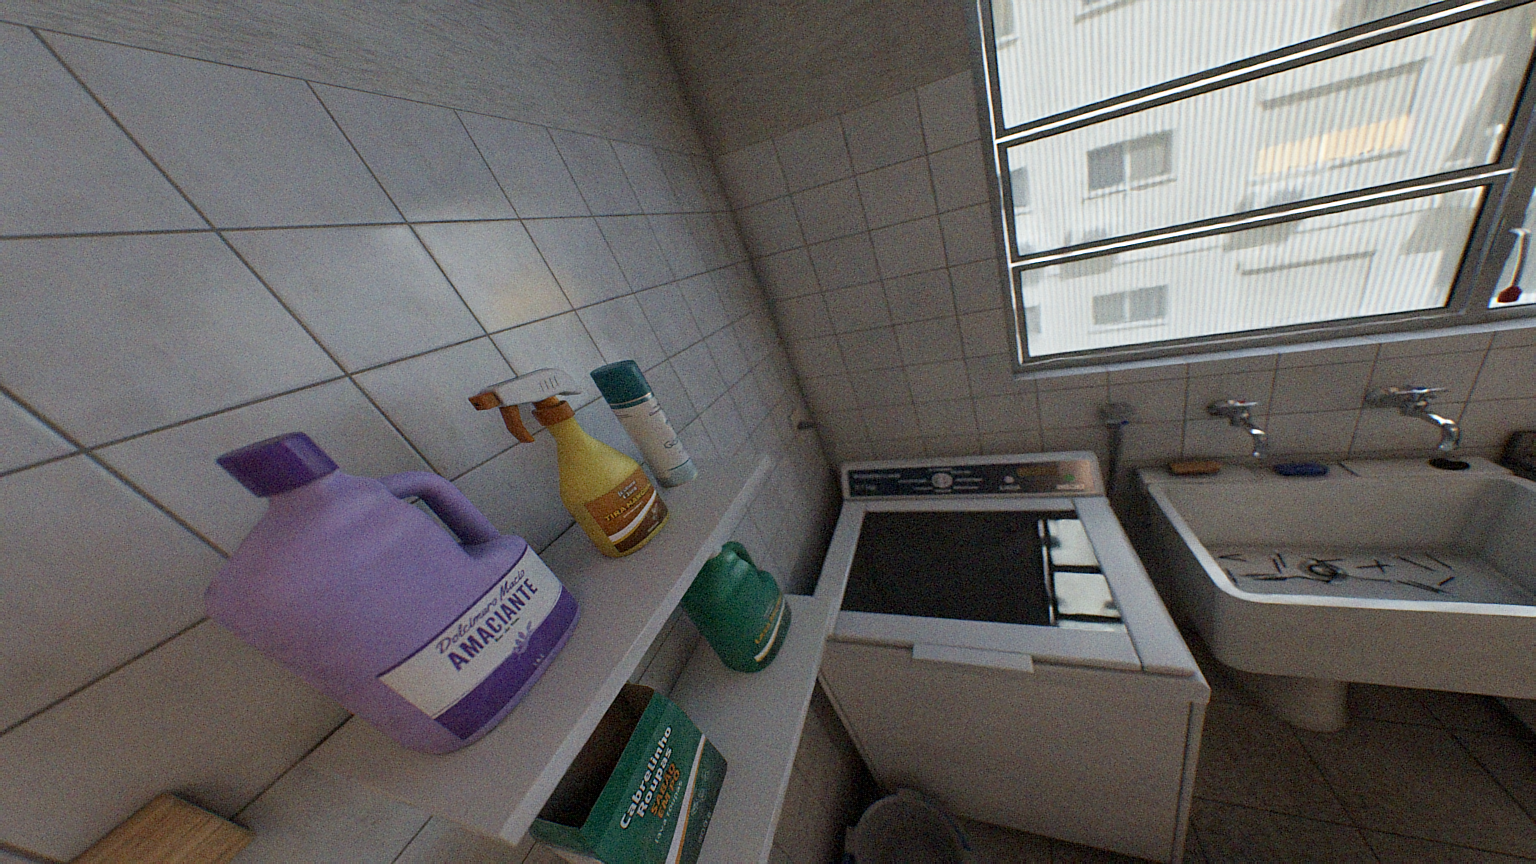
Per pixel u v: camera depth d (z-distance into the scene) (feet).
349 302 1.356
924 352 4.127
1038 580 4.110
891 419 4.622
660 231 2.875
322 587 0.834
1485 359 3.075
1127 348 3.838
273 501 0.895
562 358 2.029
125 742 0.908
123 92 1.036
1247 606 2.798
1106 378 3.820
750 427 3.558
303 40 1.357
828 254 3.871
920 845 3.597
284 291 1.229
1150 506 3.933
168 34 1.113
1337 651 2.814
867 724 3.479
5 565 0.828
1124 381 3.794
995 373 4.057
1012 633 2.697
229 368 1.116
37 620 0.847
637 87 2.900
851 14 2.969
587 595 1.461
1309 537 3.766
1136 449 4.096
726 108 3.467
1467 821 3.346
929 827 3.551
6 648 0.817
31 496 0.861
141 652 0.941
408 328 1.488
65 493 0.893
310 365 1.253
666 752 1.578
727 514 1.743
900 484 4.344
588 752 1.577
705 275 3.301
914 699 3.086
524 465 1.781
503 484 1.693
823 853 3.523
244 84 1.223
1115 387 3.841
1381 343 3.180
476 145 1.815
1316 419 3.561
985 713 2.944
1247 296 3.426
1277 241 3.201
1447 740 3.781
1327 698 3.891
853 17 2.975
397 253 1.494
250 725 1.056
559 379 1.466
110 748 0.893
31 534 0.855
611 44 2.725
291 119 1.301
